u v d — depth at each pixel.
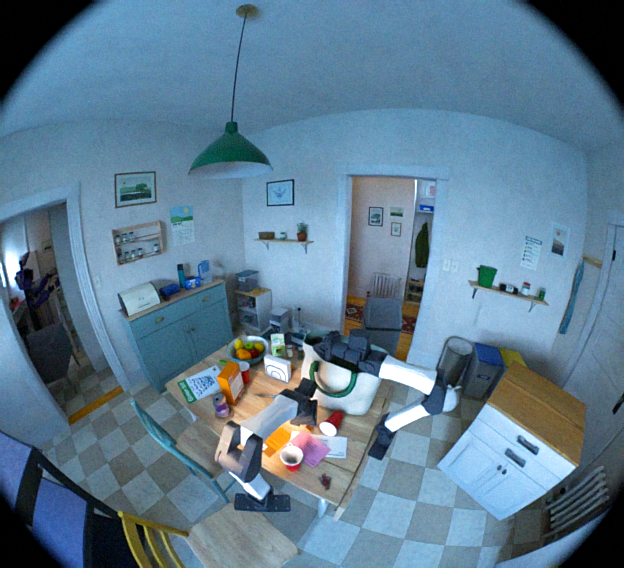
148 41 0.340
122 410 1.433
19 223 1.335
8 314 0.507
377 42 0.625
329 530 0.802
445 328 2.030
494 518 0.554
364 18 0.433
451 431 1.405
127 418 1.370
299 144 2.119
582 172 0.645
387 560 0.550
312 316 2.861
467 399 1.704
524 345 1.563
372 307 1.977
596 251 0.700
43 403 0.746
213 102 1.342
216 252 2.624
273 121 1.999
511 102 0.692
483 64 0.479
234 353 1.304
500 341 1.721
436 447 1.295
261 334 2.964
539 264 1.291
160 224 1.788
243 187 2.709
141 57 0.442
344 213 2.164
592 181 0.559
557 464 0.343
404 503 0.917
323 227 2.361
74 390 1.345
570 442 0.357
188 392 0.989
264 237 2.612
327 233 2.363
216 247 2.606
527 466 0.514
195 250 2.332
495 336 1.743
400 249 3.539
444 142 1.422
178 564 0.242
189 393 0.983
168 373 1.827
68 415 1.072
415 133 1.521
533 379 0.868
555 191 0.957
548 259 1.216
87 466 0.741
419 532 0.686
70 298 1.436
